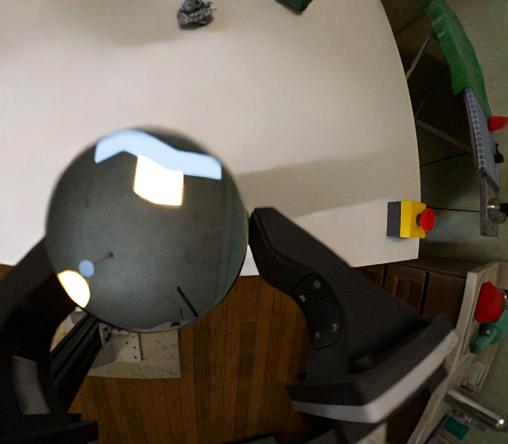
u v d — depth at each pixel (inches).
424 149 36.50
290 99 11.11
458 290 16.21
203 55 9.33
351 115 12.78
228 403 40.96
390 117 14.48
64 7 6.14
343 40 12.90
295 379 47.24
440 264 23.23
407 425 16.40
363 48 13.75
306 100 11.49
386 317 2.04
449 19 15.71
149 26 8.17
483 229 16.29
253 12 10.23
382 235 13.86
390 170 14.22
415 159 15.74
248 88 10.23
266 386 44.34
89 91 7.46
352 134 12.76
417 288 21.43
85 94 7.40
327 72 12.14
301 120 11.35
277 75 10.82
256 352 43.20
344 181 12.44
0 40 4.92
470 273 14.89
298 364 47.31
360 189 12.96
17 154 6.29
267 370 44.29
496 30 15.88
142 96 8.42
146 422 33.92
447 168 31.50
